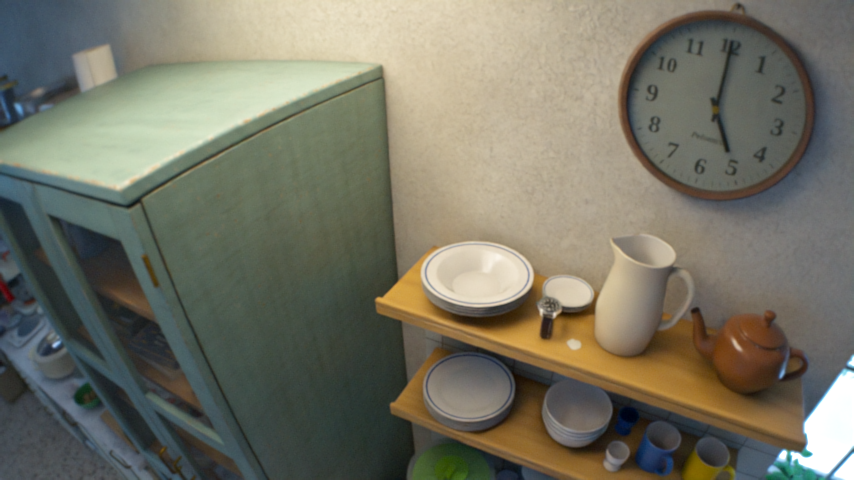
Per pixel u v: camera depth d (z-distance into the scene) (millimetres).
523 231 977
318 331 966
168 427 1059
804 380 887
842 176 626
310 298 906
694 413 768
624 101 693
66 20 1094
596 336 872
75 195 546
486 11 714
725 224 778
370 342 1187
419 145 946
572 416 1104
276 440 938
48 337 1774
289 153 721
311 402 1021
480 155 905
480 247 984
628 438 1110
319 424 1078
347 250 969
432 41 787
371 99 860
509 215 967
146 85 867
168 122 636
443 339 1288
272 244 760
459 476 1388
